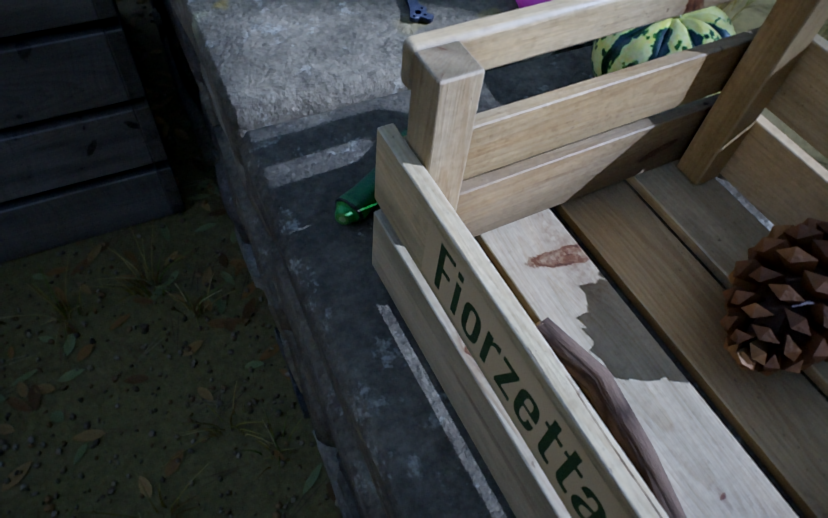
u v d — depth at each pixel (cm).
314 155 49.3
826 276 36.5
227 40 57.1
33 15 91.3
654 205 47.9
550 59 58.8
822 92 39.7
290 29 58.7
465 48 27.6
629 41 49.1
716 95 46.0
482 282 26.5
